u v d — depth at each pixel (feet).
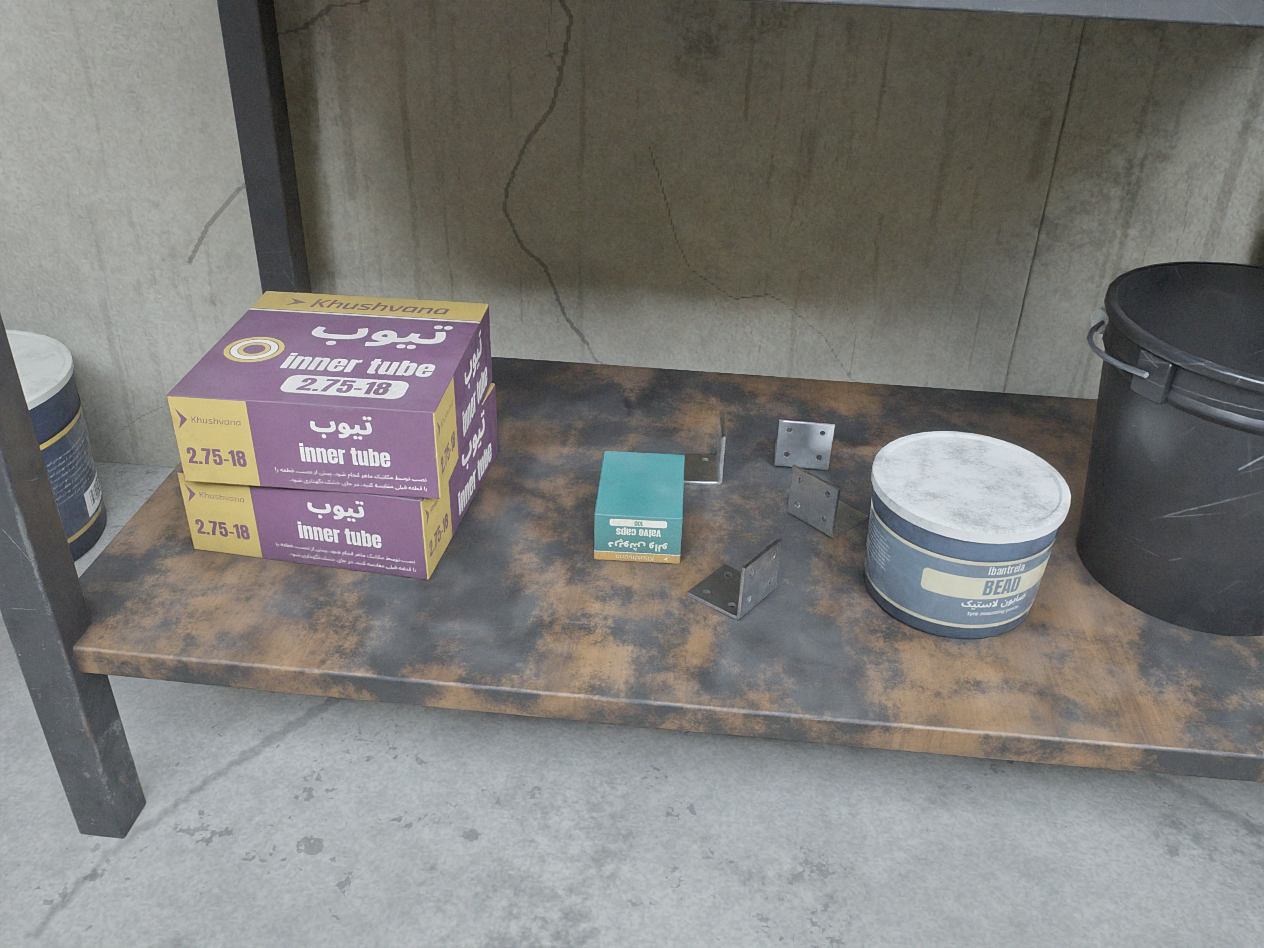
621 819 3.004
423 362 2.809
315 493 2.757
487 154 3.661
